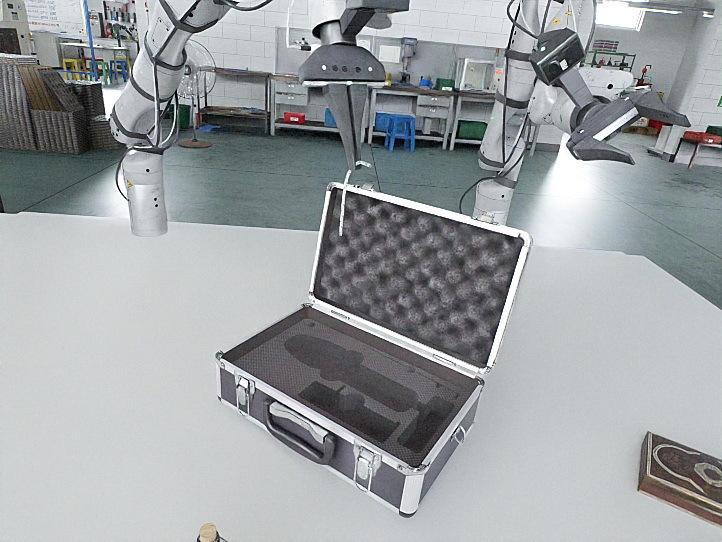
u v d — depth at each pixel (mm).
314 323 831
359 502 587
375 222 780
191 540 525
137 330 874
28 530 519
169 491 577
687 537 582
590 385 843
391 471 551
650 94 665
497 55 6808
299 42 6779
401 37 6860
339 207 803
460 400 680
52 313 900
